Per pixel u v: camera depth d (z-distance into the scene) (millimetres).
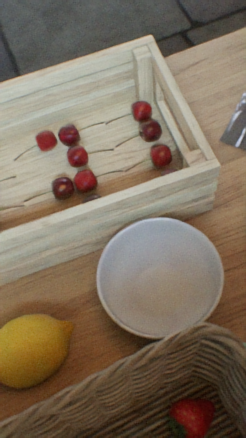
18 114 530
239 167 530
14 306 480
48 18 1910
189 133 463
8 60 1829
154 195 440
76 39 1850
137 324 443
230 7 1862
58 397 355
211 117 562
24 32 1886
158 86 527
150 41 506
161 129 527
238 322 457
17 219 509
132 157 532
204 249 450
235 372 373
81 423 405
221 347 375
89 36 1852
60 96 528
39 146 528
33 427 366
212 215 508
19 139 554
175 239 468
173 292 466
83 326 467
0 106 518
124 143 541
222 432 410
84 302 477
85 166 531
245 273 478
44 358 410
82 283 486
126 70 528
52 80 505
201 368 418
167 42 1808
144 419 421
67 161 527
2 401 442
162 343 365
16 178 531
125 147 538
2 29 1906
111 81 535
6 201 519
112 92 551
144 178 519
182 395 427
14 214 512
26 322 419
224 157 537
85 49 1823
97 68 512
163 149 507
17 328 415
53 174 530
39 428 366
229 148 542
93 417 406
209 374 416
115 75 529
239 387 377
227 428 412
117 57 508
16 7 1950
